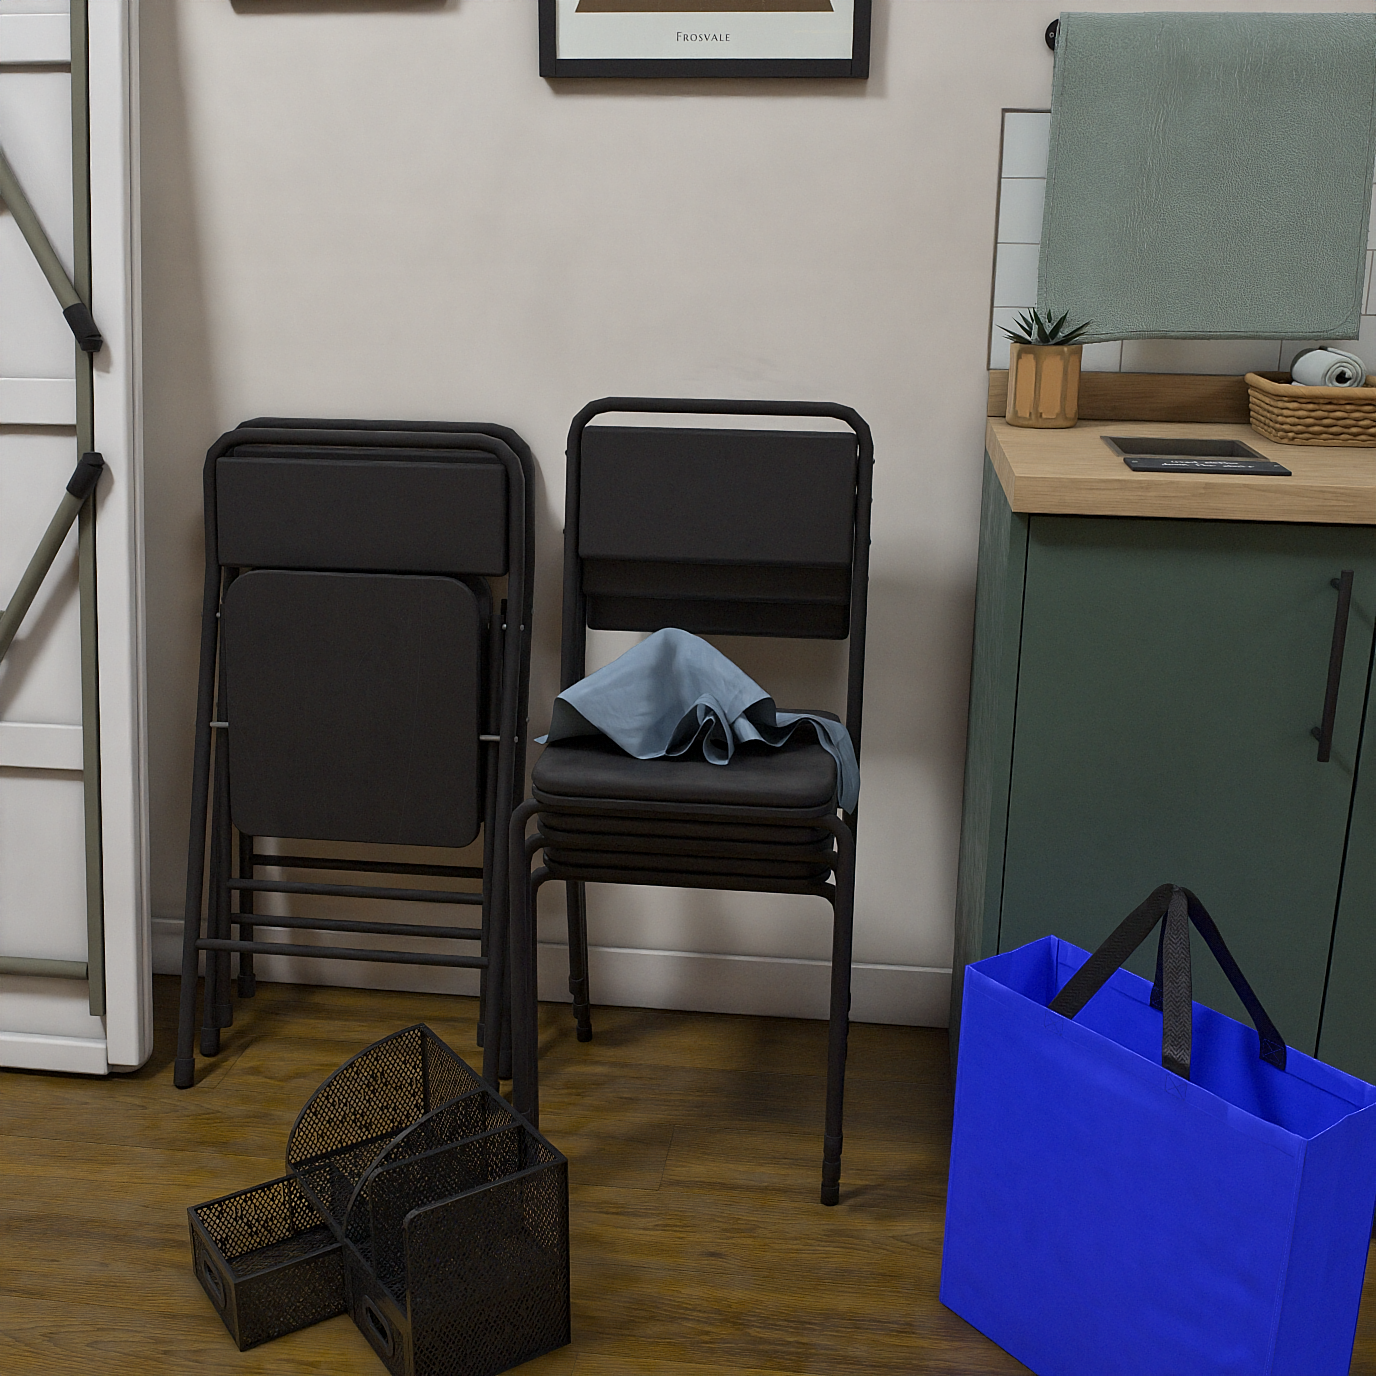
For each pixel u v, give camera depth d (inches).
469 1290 62.34
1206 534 63.39
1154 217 74.98
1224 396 80.03
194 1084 85.24
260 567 85.11
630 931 93.26
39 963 84.59
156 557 90.16
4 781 84.45
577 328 83.61
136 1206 74.61
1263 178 73.93
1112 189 74.70
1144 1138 57.48
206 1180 76.73
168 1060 87.62
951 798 88.53
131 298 80.22
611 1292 69.10
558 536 86.96
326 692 84.05
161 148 83.53
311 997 94.96
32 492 82.17
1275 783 65.95
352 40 80.80
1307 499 61.77
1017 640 65.55
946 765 88.02
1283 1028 69.02
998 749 66.98
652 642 71.63
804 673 87.49
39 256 78.58
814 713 77.28
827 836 70.10
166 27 81.71
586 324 83.49
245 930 90.03
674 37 78.31
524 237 82.59
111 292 79.36
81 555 81.26
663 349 83.38
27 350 81.21
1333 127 72.74
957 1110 65.78
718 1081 86.25
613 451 78.49
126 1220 73.55
